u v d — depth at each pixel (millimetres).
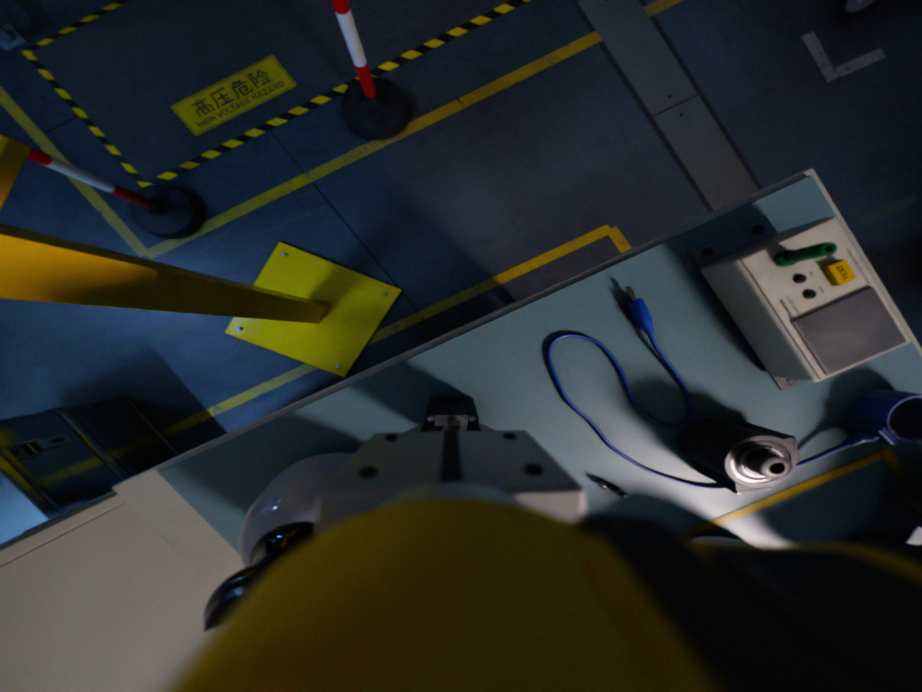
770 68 908
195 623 263
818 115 926
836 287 182
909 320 1008
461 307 982
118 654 218
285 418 220
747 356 219
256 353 991
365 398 219
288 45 878
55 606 209
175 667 236
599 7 880
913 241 977
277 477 194
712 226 208
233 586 126
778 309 183
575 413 223
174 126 900
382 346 994
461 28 880
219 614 123
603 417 224
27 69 880
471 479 78
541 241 960
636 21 886
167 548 282
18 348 977
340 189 933
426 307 980
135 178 919
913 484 219
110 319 971
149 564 264
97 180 725
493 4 873
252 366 996
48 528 230
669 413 224
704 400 223
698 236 209
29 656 189
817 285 182
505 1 872
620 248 965
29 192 921
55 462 754
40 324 969
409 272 966
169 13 864
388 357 999
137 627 234
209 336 982
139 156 909
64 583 219
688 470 230
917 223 970
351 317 969
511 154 927
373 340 990
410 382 218
